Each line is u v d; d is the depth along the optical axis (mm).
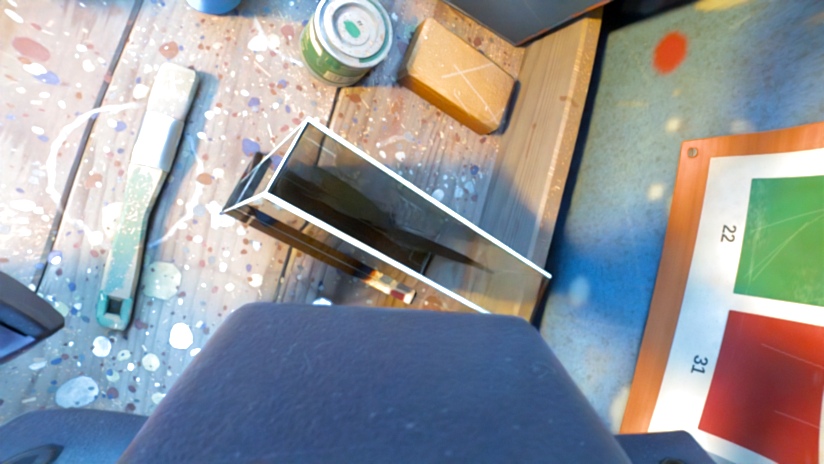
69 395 281
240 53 329
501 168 434
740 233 268
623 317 340
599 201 394
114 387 296
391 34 330
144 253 305
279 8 341
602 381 340
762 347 236
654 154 356
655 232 336
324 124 364
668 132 349
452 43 387
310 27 315
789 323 227
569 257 406
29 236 267
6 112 262
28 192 266
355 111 376
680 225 311
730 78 305
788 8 285
